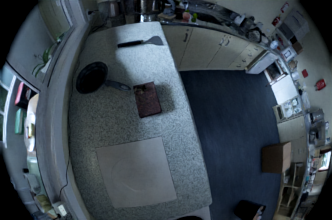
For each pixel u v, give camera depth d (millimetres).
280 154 1030
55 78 309
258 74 2085
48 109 268
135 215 315
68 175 278
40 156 174
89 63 486
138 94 450
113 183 350
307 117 870
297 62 954
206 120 1472
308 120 838
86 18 449
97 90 451
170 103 486
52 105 278
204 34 916
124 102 456
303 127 912
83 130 389
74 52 422
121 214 304
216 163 1317
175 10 765
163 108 475
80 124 393
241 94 1734
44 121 243
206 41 1025
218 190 1201
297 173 949
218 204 1127
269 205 1112
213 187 1209
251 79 1941
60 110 325
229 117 1548
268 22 916
